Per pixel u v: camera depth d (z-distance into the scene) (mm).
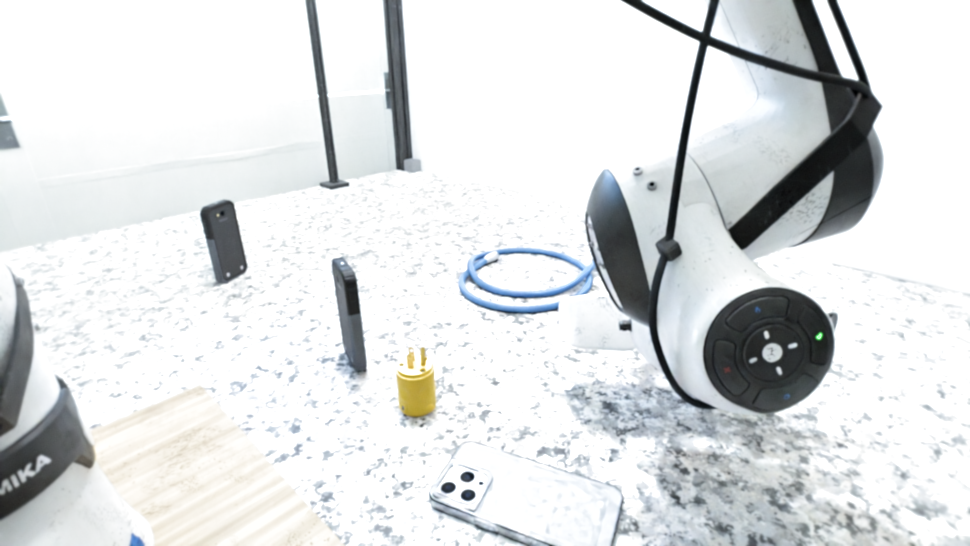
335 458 465
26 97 1308
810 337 263
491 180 1364
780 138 299
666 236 286
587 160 1139
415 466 455
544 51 1132
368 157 2087
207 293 786
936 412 514
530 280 817
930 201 753
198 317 715
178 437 468
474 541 385
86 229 1474
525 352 624
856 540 382
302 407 532
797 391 270
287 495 406
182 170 1611
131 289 802
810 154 289
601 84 1061
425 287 797
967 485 429
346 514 409
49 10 1294
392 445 480
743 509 409
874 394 541
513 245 962
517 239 992
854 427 495
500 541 385
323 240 999
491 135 1316
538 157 1232
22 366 267
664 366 308
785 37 286
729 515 404
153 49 1470
